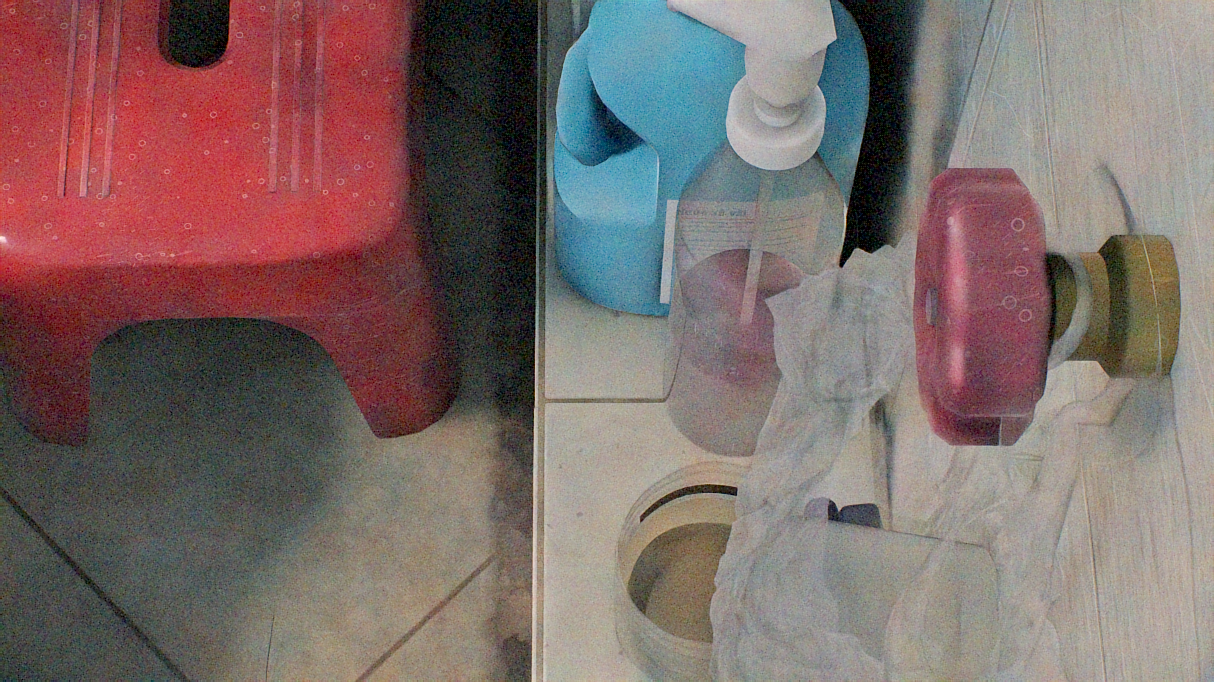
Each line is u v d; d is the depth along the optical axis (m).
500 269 1.155
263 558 1.088
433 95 1.200
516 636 1.071
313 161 1.005
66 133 1.009
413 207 1.014
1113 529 0.604
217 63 1.029
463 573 1.085
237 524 1.095
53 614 1.074
